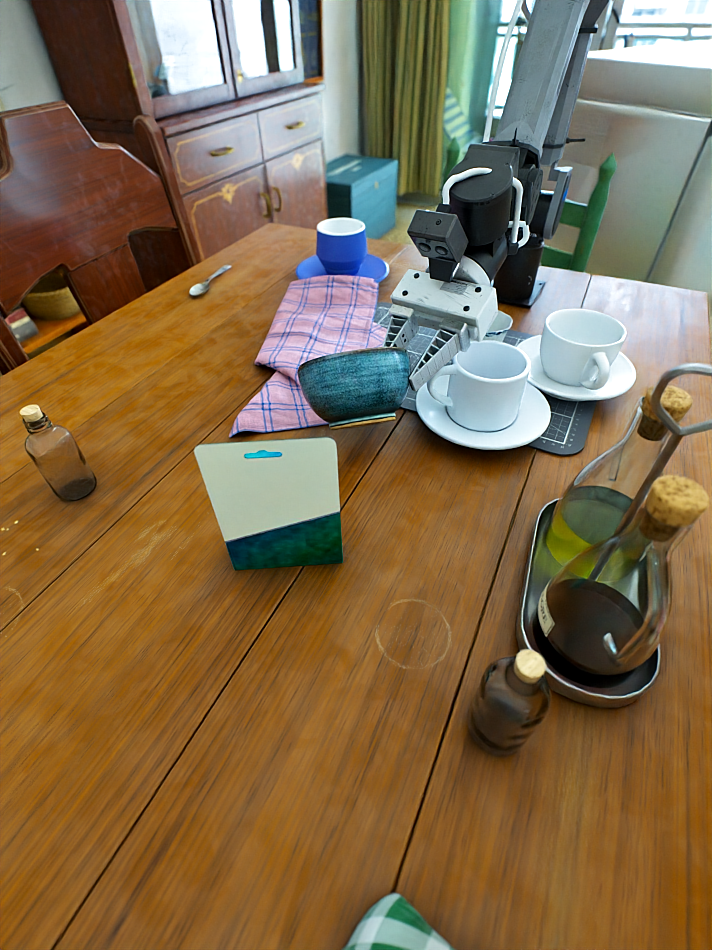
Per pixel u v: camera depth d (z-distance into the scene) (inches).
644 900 10.45
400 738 12.77
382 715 13.18
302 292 30.76
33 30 56.74
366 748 12.61
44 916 10.39
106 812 11.70
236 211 73.04
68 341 27.68
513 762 12.34
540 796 11.82
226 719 13.16
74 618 15.35
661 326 28.06
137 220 33.88
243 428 21.32
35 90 58.75
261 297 31.38
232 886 10.70
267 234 39.55
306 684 13.80
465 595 15.76
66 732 12.98
